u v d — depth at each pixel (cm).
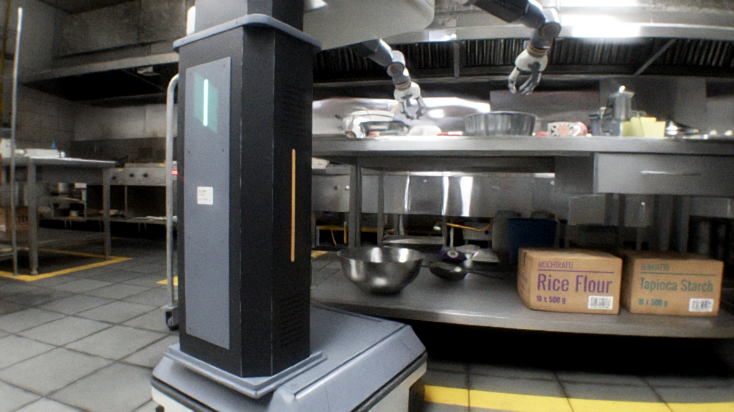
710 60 368.0
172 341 157.6
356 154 139.0
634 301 129.8
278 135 72.6
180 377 84.7
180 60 79.9
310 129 80.0
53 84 543.5
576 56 400.0
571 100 420.4
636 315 128.0
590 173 122.6
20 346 140.0
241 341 72.1
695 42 358.8
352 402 79.3
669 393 115.4
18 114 497.9
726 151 107.6
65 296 209.7
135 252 355.9
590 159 122.8
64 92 562.7
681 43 363.5
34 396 106.7
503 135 137.0
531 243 209.9
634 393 117.5
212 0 77.5
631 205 330.7
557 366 140.1
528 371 136.8
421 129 157.6
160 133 549.0
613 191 118.1
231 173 72.0
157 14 474.9
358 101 478.0
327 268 306.5
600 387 122.9
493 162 195.2
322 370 80.7
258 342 72.7
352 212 213.0
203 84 75.5
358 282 152.6
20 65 494.2
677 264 125.4
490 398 118.9
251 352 72.6
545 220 227.2
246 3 72.1
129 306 199.6
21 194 342.0
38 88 520.5
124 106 563.4
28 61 505.3
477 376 133.8
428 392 123.0
